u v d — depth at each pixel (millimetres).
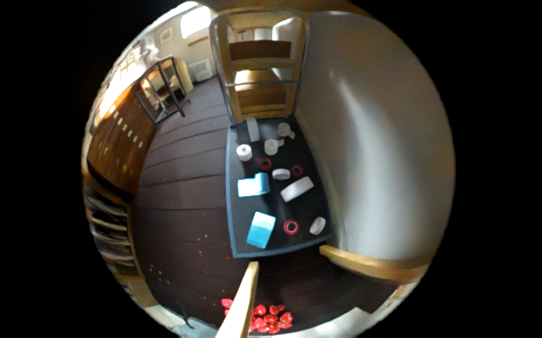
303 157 544
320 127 498
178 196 581
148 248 350
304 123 635
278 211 432
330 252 367
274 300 325
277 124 642
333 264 421
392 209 153
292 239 383
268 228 360
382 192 198
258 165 520
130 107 306
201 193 601
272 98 708
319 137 528
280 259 459
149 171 649
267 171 507
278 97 706
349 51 134
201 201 580
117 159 268
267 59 395
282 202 448
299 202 449
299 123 703
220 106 984
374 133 206
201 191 607
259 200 451
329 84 326
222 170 670
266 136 597
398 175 140
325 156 505
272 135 601
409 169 102
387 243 136
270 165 503
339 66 223
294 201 451
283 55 382
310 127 600
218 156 714
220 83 360
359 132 266
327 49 214
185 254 421
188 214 538
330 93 344
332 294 302
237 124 644
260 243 365
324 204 443
